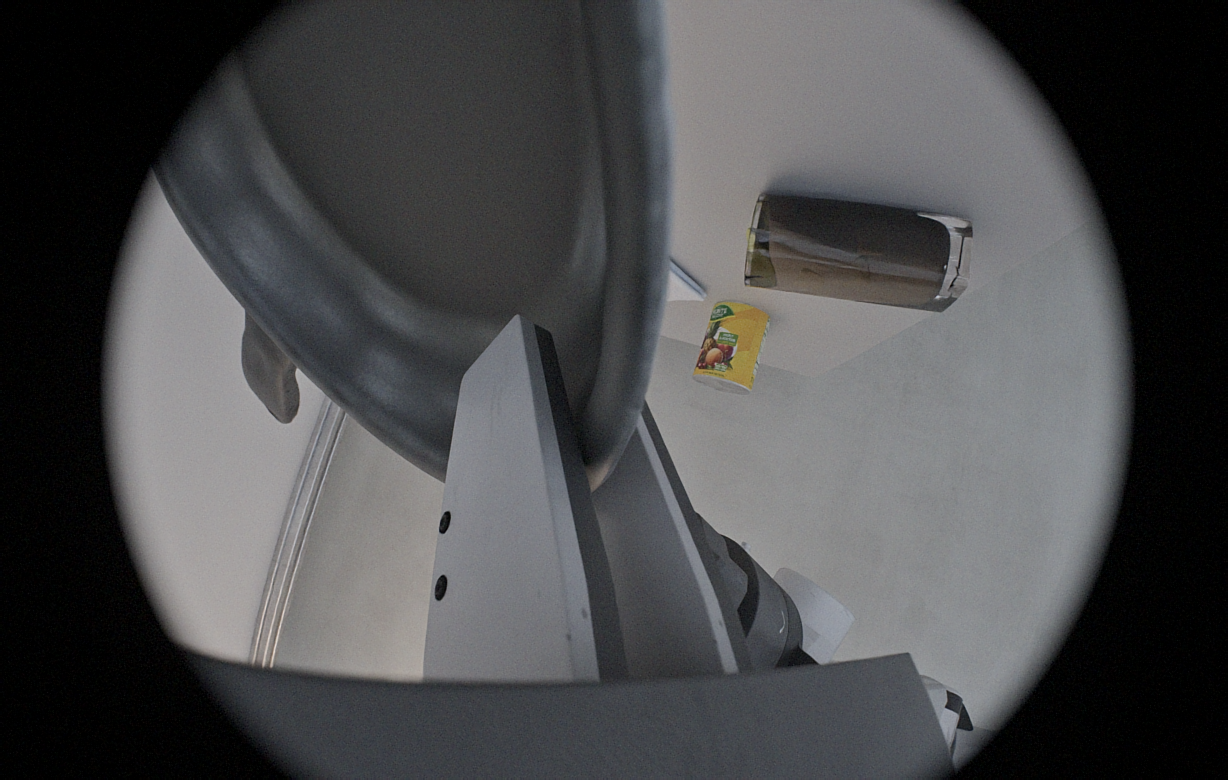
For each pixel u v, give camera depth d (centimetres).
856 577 82.5
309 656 92.6
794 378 90.6
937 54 17.6
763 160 29.5
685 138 29.9
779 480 87.5
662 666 5.7
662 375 94.0
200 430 56.9
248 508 68.9
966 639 77.5
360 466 98.8
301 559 79.5
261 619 74.9
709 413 91.5
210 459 59.6
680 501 7.1
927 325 89.0
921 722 5.2
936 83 19.2
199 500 58.9
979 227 27.8
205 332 54.2
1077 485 79.1
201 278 51.4
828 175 28.7
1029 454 81.8
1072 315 85.0
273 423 70.3
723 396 91.7
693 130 28.9
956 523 81.7
